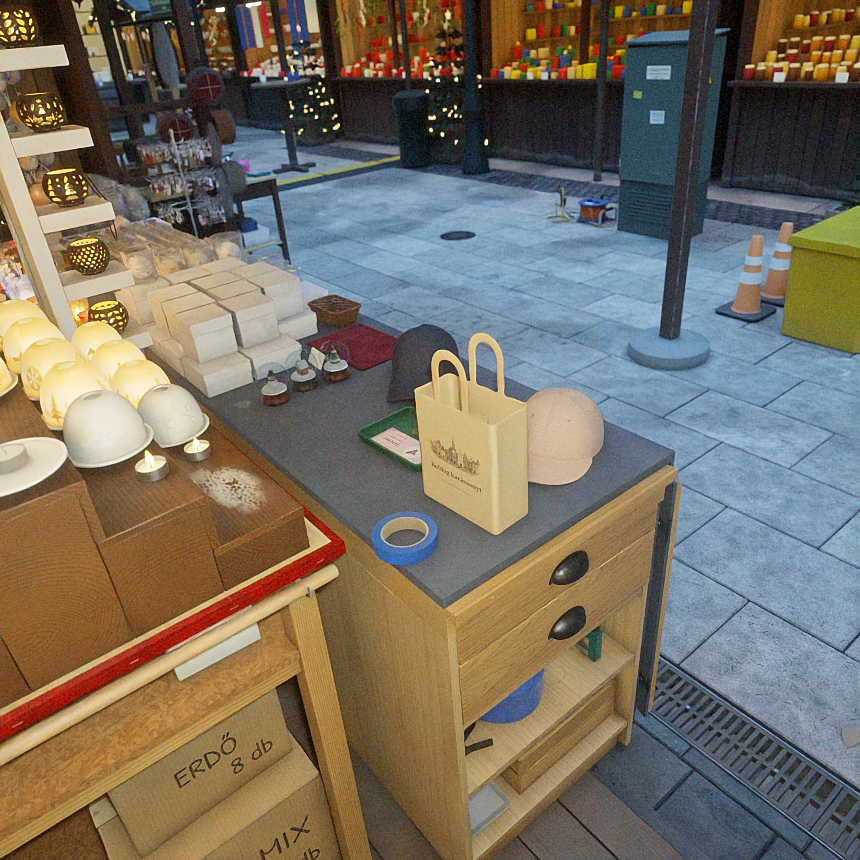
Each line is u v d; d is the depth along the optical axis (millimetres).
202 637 911
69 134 1426
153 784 1145
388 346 1913
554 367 3762
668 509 1469
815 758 1758
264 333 1852
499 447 1115
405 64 9306
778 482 2740
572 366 3756
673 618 2183
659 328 3853
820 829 1607
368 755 1760
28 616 756
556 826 1657
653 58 5082
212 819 1239
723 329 4019
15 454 744
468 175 8403
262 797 1268
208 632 918
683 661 2042
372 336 1983
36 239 1457
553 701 1534
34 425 855
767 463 2855
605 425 1482
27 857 1508
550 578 1253
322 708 1146
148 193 4197
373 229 6554
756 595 2239
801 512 2574
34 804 878
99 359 1256
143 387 1170
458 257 5598
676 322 3673
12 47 1352
